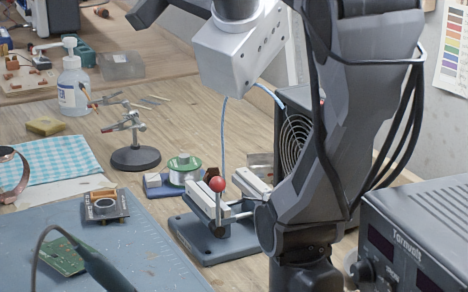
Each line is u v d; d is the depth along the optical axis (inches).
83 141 54.33
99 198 45.93
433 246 27.35
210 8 40.04
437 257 26.91
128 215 44.55
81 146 53.74
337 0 25.66
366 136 28.76
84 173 50.46
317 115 28.64
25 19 81.78
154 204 46.95
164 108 60.74
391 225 29.17
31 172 50.63
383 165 46.69
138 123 49.48
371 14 25.92
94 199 45.90
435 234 28.05
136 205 46.63
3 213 46.31
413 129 29.15
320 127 28.79
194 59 71.34
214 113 59.68
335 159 29.49
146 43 75.89
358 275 30.77
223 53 38.22
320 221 33.62
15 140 55.70
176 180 48.11
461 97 41.26
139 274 40.12
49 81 65.16
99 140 55.49
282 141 46.16
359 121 27.70
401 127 46.30
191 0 40.48
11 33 79.34
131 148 51.72
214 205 40.64
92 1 90.53
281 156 46.11
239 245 41.58
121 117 59.24
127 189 48.48
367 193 30.92
